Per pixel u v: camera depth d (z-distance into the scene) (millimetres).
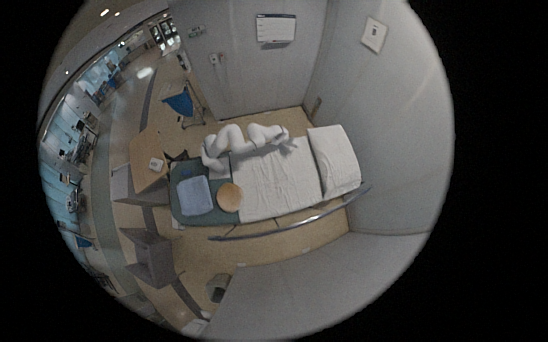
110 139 2522
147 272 533
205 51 1189
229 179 1038
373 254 332
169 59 4681
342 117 1286
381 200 661
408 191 334
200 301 630
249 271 941
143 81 3980
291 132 2043
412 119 340
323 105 1648
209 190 994
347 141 937
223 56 1267
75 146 1922
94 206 1365
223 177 1040
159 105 2836
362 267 284
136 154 1089
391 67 423
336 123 1433
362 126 972
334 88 1300
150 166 953
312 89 1827
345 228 1126
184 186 976
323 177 877
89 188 1640
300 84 1863
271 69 1563
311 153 1073
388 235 383
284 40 1185
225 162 1109
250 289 566
